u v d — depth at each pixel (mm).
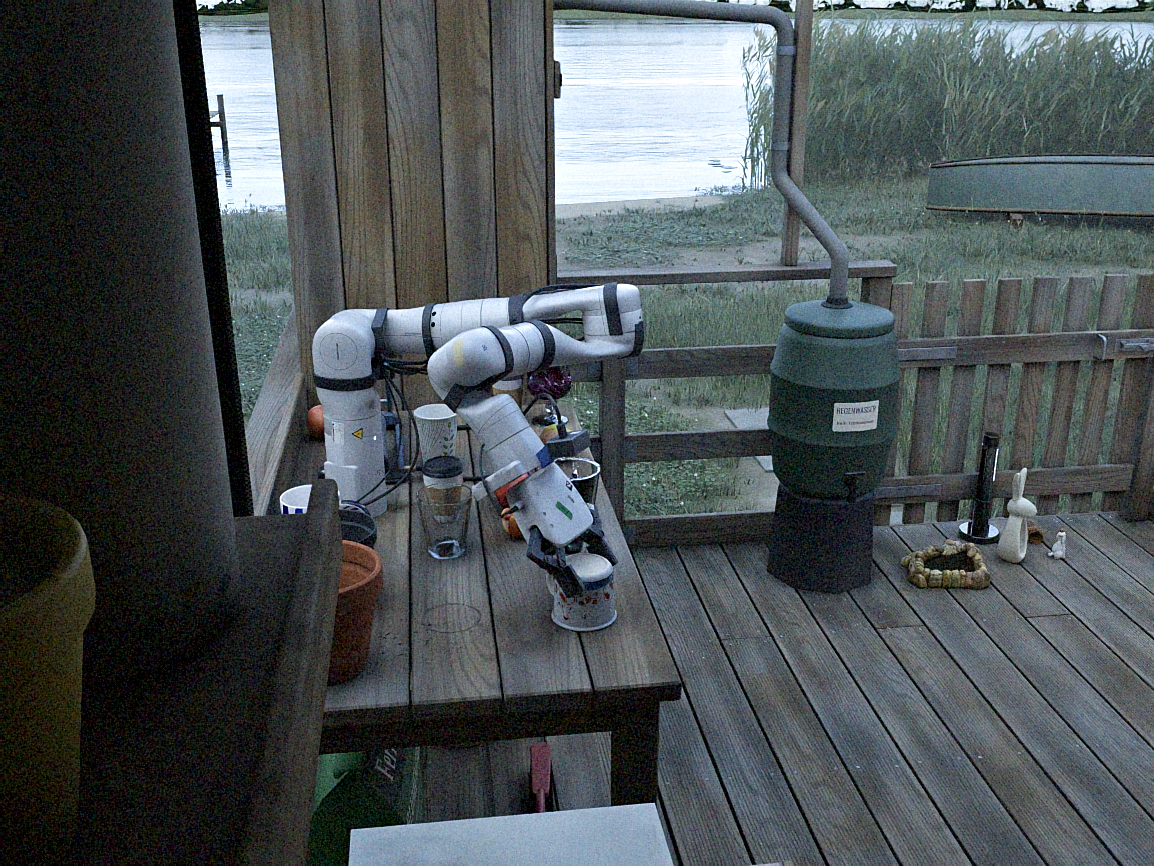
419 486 2042
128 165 307
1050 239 11218
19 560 283
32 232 295
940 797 2591
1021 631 3264
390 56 2248
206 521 356
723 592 3487
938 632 3261
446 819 2040
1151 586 3510
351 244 2363
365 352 1814
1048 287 3624
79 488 320
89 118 295
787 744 2777
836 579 3462
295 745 294
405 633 1572
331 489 444
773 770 2684
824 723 2857
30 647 236
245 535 438
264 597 393
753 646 3196
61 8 284
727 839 2465
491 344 1564
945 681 3030
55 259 299
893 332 3303
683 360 3550
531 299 1794
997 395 3732
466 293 2430
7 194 289
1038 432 6147
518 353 1611
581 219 12495
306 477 2082
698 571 3614
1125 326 7735
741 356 3571
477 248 2400
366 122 2285
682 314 8332
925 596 3456
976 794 2600
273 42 2212
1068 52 14378
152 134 313
